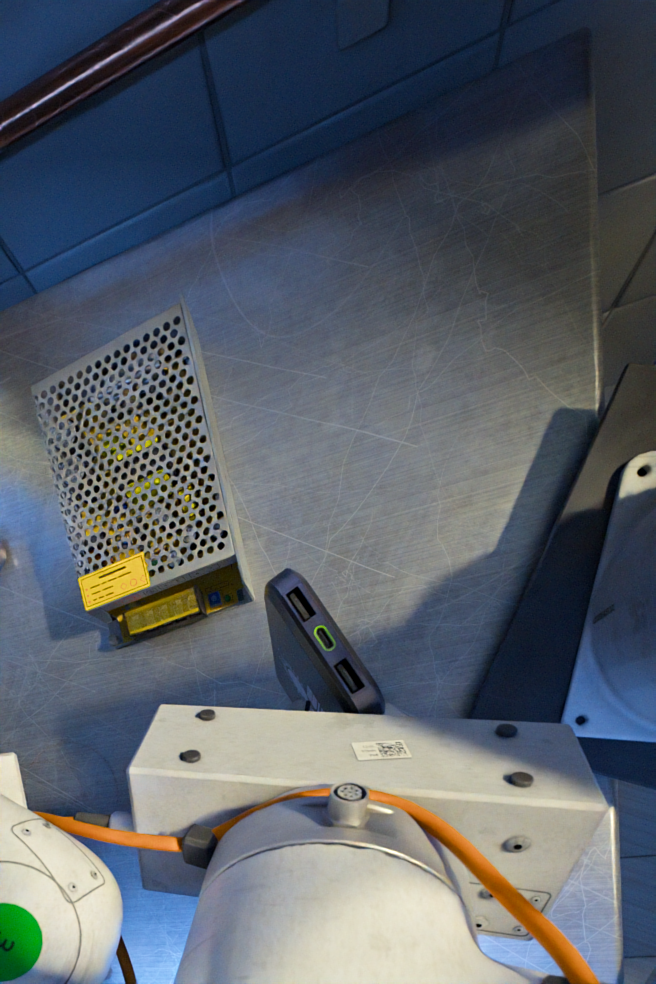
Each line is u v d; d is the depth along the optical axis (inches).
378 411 12.86
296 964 4.69
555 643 11.67
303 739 7.71
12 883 6.06
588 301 11.41
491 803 6.54
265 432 13.66
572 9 12.41
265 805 6.78
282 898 5.31
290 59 12.59
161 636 15.29
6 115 11.91
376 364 12.72
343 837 5.74
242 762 7.46
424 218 12.02
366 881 5.31
